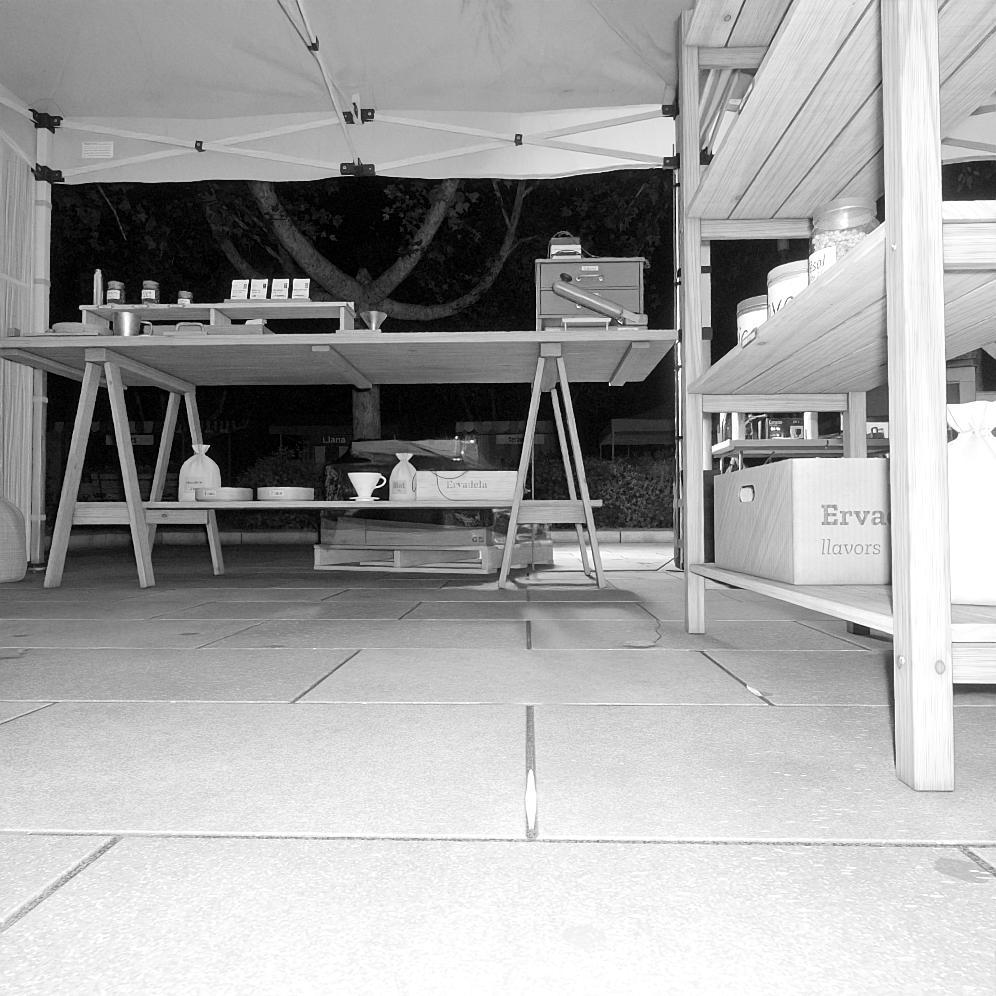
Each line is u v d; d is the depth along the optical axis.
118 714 0.894
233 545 7.333
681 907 0.445
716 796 0.623
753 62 1.555
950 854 0.515
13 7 2.968
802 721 0.855
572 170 3.515
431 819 0.576
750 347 1.123
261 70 3.343
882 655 1.268
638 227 12.144
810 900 0.453
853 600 0.817
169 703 0.948
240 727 0.836
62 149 3.607
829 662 1.207
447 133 3.531
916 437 0.639
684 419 1.544
